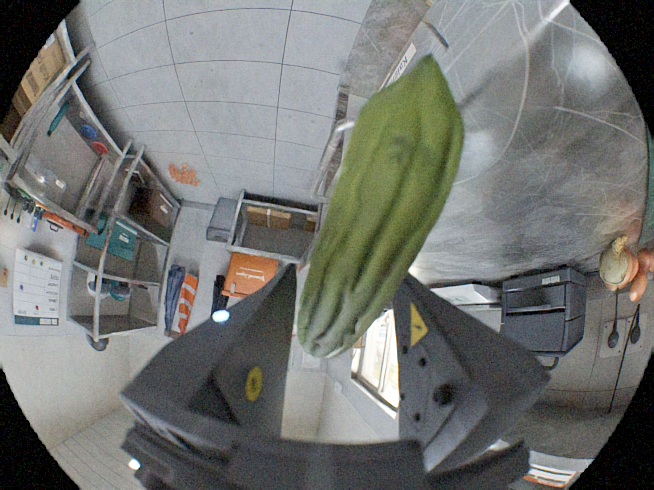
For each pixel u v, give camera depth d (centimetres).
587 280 23.7
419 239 5.7
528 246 16.0
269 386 6.3
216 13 44.4
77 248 103.0
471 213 12.9
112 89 65.3
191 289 218.4
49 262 64.3
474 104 5.3
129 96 77.9
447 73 6.1
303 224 248.2
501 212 11.7
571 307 15.6
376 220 5.1
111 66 47.6
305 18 52.9
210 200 243.5
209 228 218.7
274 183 193.4
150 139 126.7
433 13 9.6
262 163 163.5
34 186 29.8
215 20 48.1
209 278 235.6
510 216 11.8
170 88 82.9
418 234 5.6
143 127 111.2
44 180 36.9
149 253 222.5
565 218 9.3
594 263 15.1
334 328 8.5
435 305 5.9
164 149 142.2
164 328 206.0
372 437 104.6
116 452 54.1
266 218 226.4
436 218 5.3
